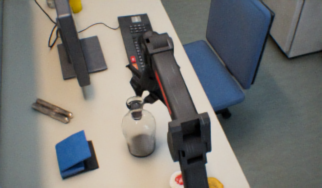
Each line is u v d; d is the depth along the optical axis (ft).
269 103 7.414
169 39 2.830
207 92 5.668
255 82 7.811
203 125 2.444
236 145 6.803
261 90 7.654
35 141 4.146
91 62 4.887
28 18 5.690
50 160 3.969
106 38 5.269
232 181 3.688
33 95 4.614
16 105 4.519
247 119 7.182
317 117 7.121
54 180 3.806
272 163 6.516
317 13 7.318
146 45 2.800
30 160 3.983
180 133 2.430
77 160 3.684
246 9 4.943
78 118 4.330
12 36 5.418
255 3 4.787
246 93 7.622
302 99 7.435
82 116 4.347
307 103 7.361
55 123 4.300
